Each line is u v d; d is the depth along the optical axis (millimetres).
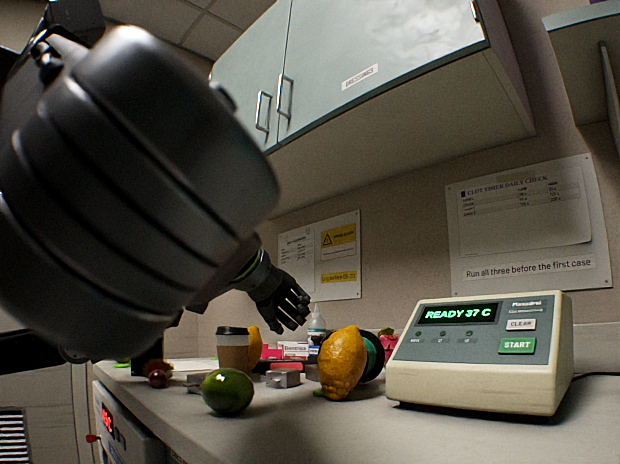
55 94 64
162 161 74
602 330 544
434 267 821
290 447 278
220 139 80
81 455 1139
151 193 75
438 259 815
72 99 63
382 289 922
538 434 276
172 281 98
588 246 581
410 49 494
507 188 700
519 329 352
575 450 224
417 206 865
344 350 469
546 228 640
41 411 1040
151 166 73
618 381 453
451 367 366
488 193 731
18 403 966
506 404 319
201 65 1735
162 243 84
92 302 77
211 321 1585
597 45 362
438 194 825
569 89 483
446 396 365
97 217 70
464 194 771
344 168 867
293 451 268
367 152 780
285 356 895
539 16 634
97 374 717
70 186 65
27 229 64
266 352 984
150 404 395
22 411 973
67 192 65
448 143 726
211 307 1594
